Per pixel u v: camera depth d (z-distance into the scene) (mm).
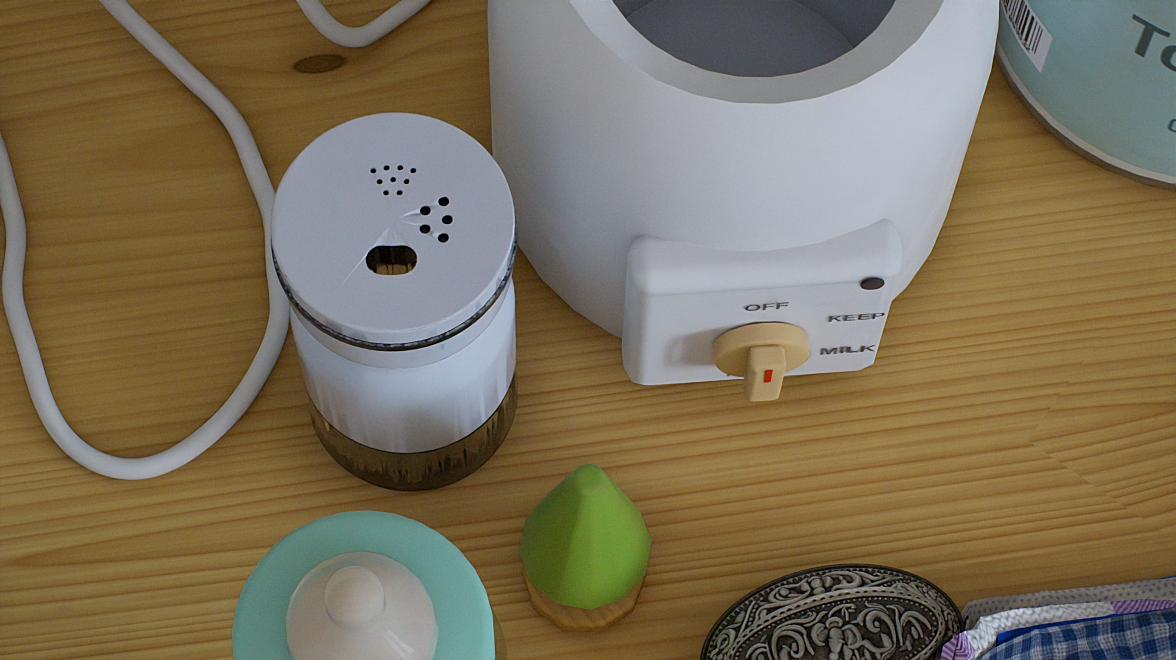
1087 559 764
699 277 707
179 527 763
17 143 810
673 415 779
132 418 776
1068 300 795
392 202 673
